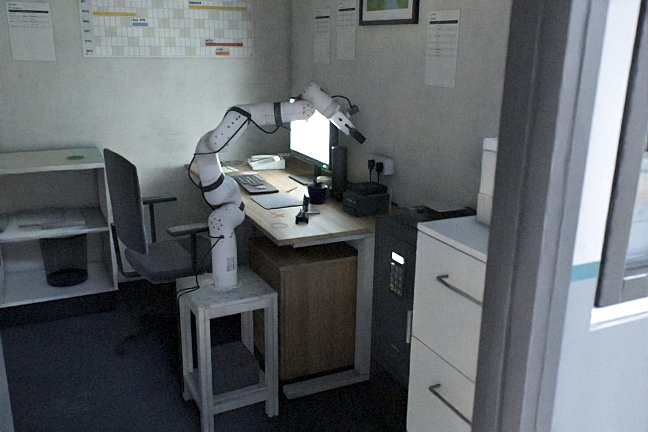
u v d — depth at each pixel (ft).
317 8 11.407
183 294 7.707
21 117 10.999
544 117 3.003
